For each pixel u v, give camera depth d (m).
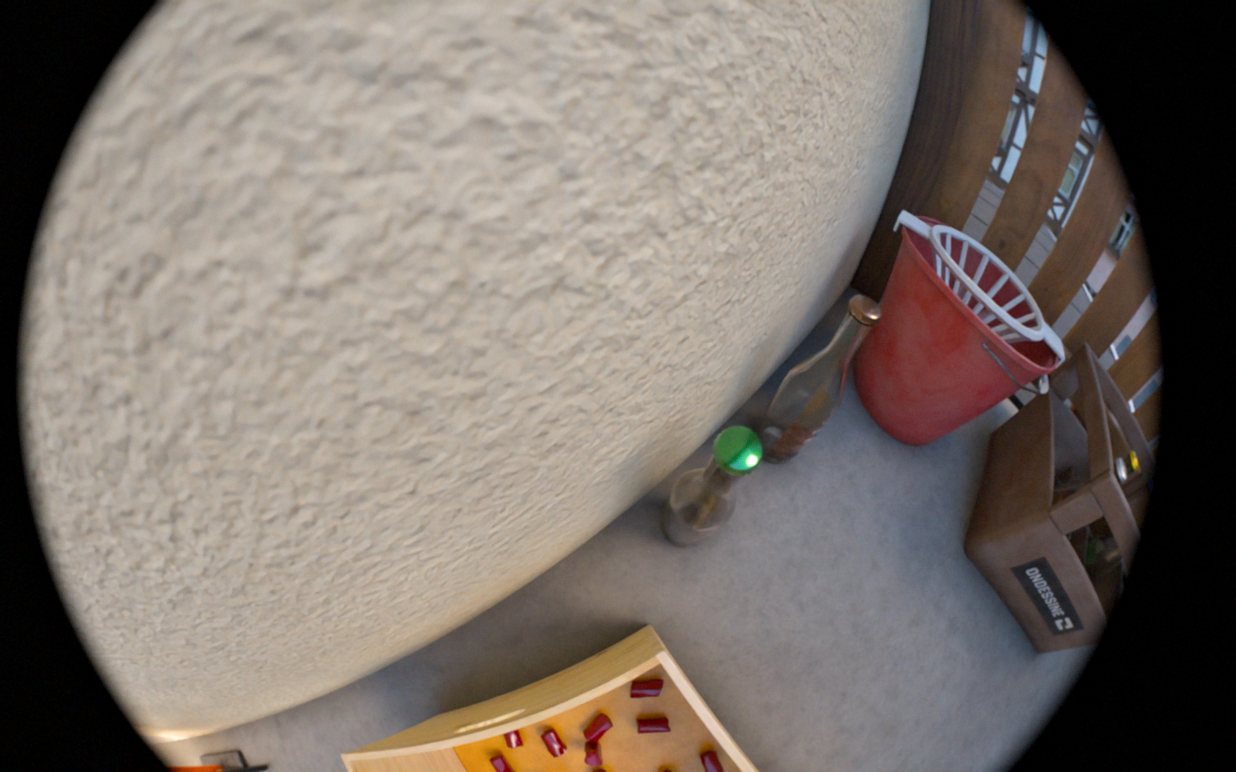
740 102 0.089
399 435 0.094
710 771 0.161
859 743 0.142
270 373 0.055
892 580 0.258
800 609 0.273
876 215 0.402
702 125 0.089
